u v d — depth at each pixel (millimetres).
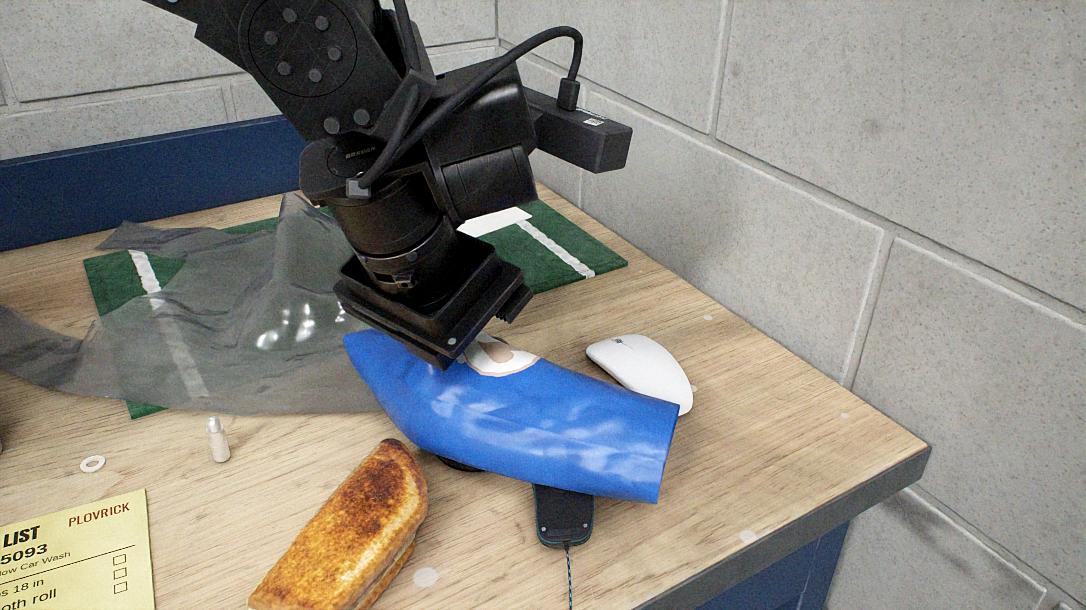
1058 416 550
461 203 427
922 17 555
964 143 554
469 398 539
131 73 848
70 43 807
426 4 983
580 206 999
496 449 528
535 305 775
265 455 596
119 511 544
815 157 665
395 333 507
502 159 416
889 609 734
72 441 604
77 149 844
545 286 798
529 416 528
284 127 938
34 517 541
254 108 932
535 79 1003
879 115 604
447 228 467
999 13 511
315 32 370
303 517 546
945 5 539
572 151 491
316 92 384
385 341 584
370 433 618
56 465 583
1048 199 516
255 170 943
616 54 852
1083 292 513
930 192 585
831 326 701
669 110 804
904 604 717
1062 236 515
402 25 373
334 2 364
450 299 466
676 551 528
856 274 663
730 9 706
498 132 408
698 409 650
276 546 525
